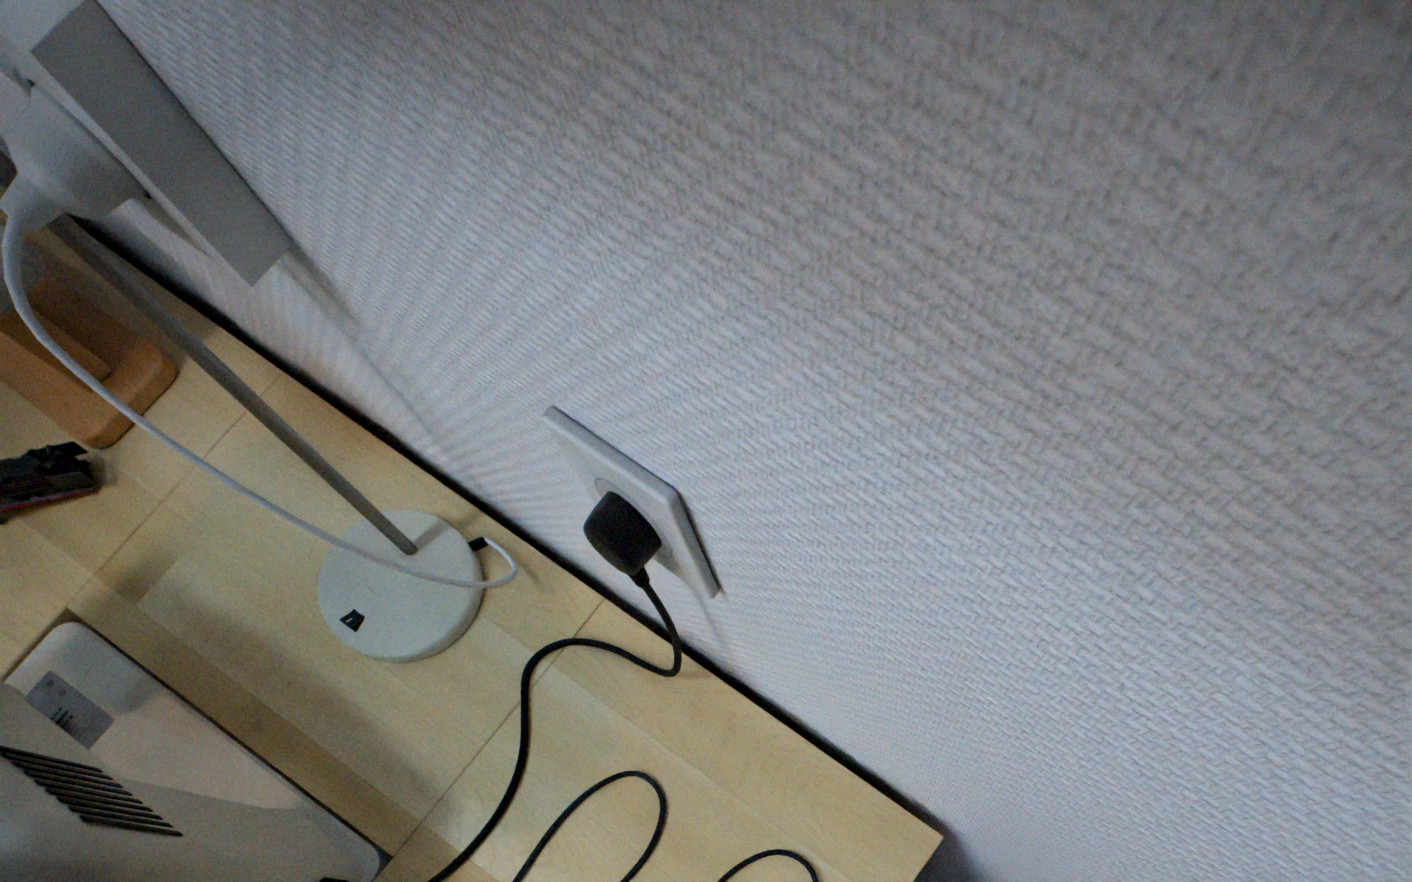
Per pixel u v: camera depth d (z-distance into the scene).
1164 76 0.085
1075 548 0.169
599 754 0.516
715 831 0.508
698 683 0.523
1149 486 0.140
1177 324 0.109
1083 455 0.143
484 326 0.273
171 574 0.536
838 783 0.513
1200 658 0.175
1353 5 0.072
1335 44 0.075
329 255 0.312
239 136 0.264
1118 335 0.117
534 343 0.258
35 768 0.340
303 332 0.461
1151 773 0.246
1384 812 0.182
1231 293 0.101
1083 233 0.107
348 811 0.510
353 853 0.506
